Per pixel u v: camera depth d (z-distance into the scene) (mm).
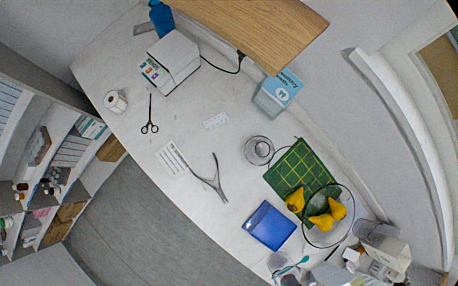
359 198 569
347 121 401
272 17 225
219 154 580
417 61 162
